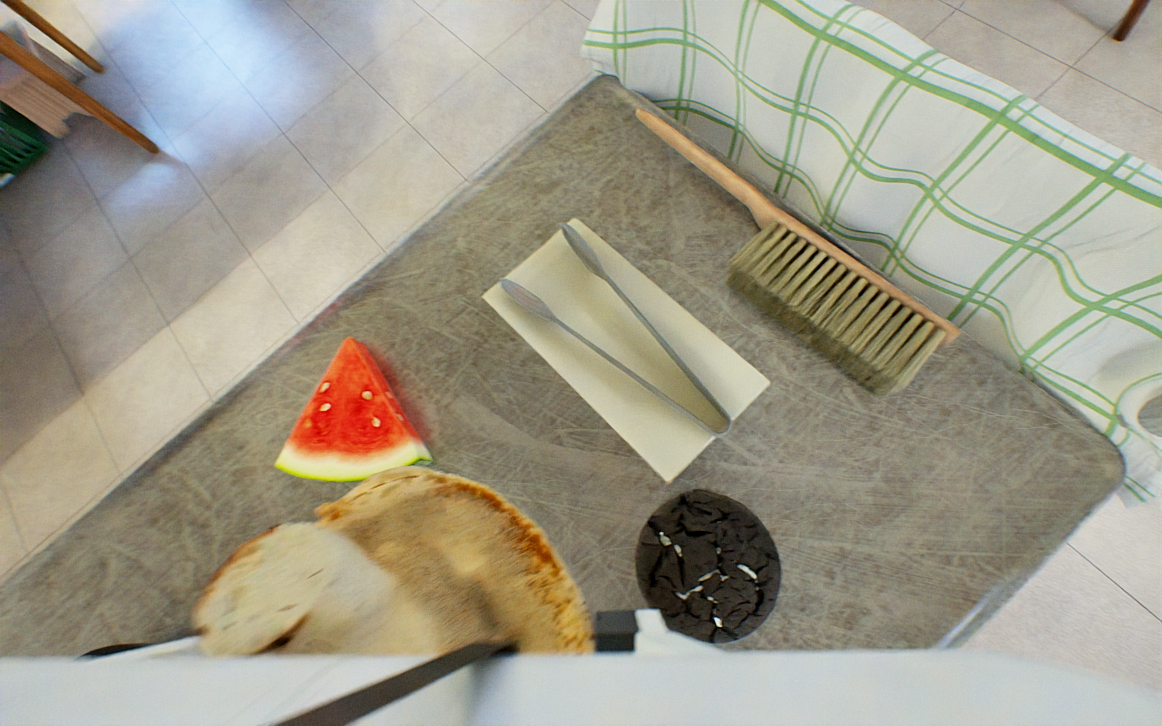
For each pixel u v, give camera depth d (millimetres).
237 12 1936
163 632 370
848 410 332
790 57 312
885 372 301
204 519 391
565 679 61
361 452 362
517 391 376
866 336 311
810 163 373
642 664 65
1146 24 1276
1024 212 266
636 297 376
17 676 64
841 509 315
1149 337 263
